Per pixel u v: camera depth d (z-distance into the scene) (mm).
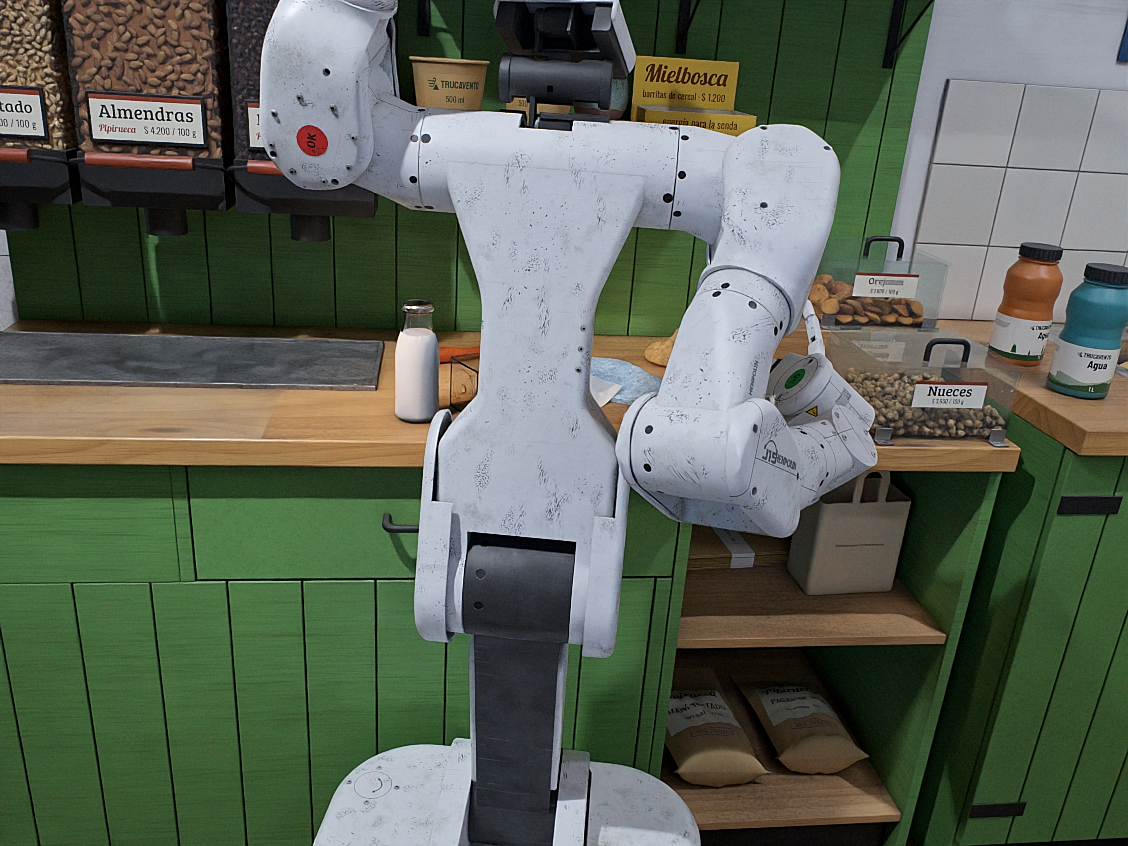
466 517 1000
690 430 774
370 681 1442
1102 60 1744
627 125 918
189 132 1347
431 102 1380
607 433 998
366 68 854
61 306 1667
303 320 1728
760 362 795
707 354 795
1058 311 1914
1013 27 1703
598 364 1568
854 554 1623
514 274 932
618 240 918
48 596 1325
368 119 879
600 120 921
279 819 1520
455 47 1586
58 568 1311
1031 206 1823
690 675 1987
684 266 1776
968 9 1681
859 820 1683
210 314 1704
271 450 1252
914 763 1648
